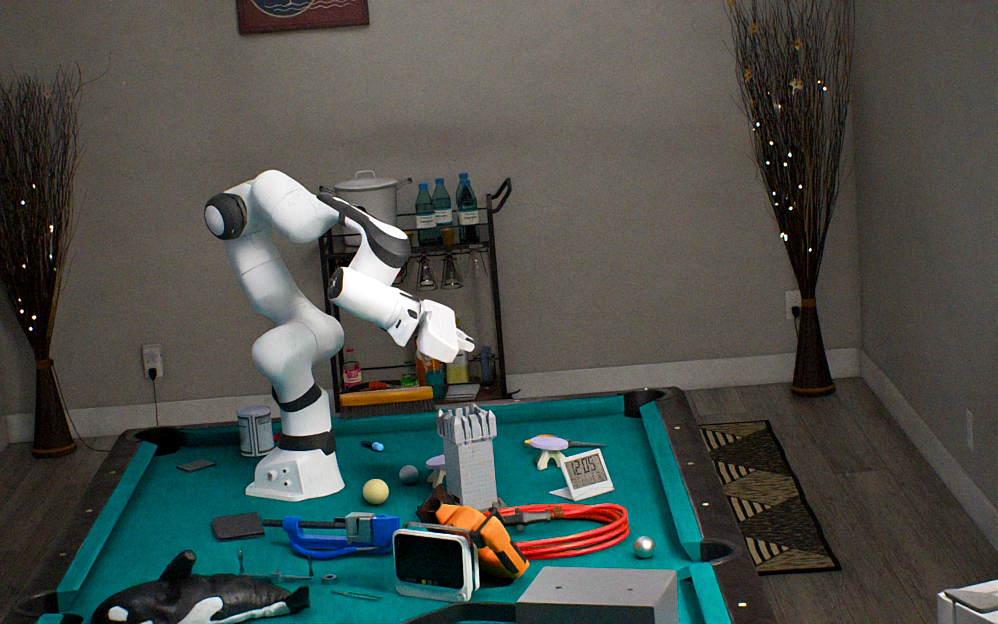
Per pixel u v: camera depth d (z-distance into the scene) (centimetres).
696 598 373.8
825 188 799.4
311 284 805.5
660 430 471.1
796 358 794.3
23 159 794.7
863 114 770.0
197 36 785.7
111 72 788.2
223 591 377.4
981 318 604.1
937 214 653.6
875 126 747.7
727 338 811.2
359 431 503.6
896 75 701.6
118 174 796.2
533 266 804.8
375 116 792.4
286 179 438.8
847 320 810.1
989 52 568.9
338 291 414.7
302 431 453.2
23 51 786.3
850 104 792.9
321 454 455.1
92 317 807.5
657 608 325.0
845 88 762.4
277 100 790.9
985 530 614.9
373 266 420.9
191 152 794.7
